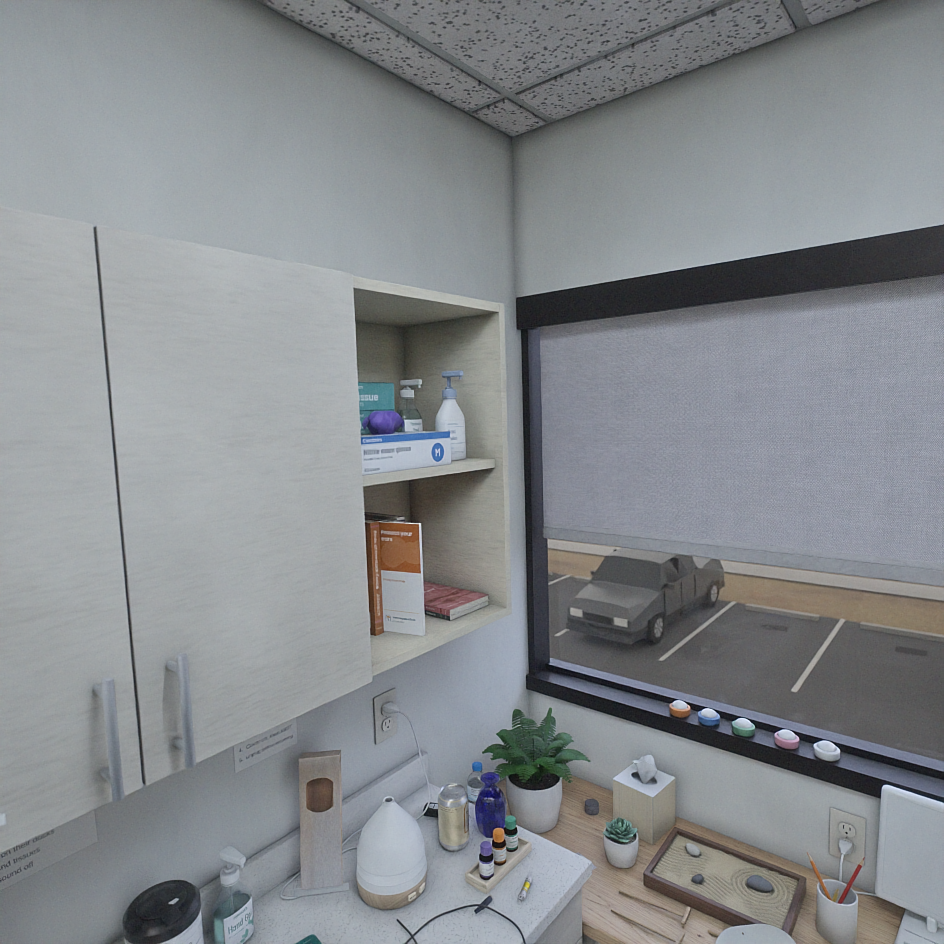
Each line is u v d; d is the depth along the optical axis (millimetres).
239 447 840
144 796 1071
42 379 663
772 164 1371
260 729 882
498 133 1738
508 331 1811
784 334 1445
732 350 1521
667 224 1529
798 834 1493
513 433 1850
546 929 1220
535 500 1911
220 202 1131
